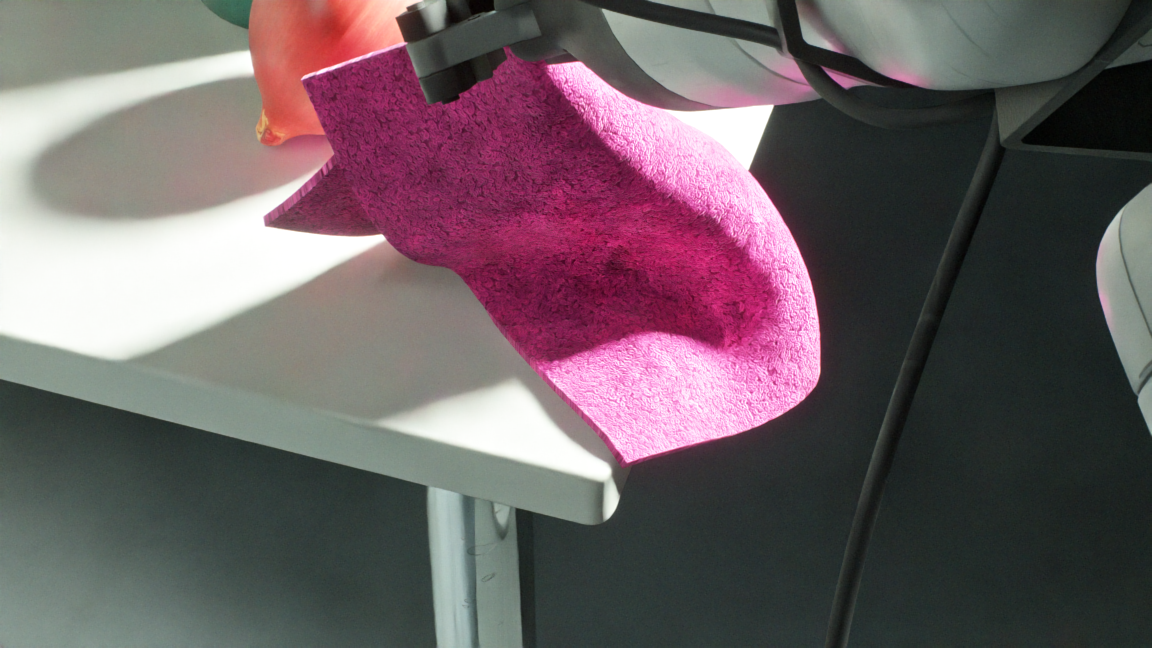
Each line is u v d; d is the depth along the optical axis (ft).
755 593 5.783
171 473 6.010
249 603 5.772
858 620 5.734
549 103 2.738
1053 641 5.693
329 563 5.842
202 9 3.391
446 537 3.327
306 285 3.076
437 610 3.465
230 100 3.280
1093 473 5.994
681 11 1.919
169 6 3.395
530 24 2.336
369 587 5.799
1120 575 5.807
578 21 2.240
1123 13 1.619
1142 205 1.591
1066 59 1.642
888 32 1.717
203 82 3.302
